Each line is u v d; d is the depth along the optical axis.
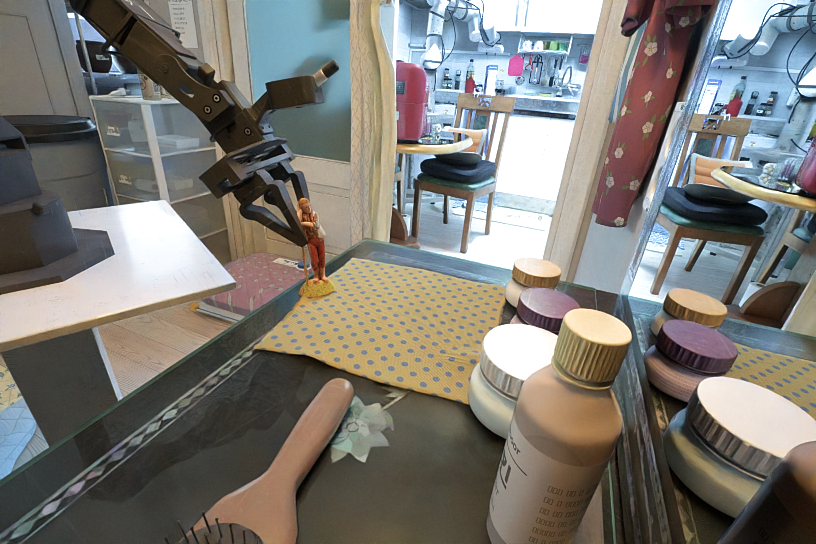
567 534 0.193
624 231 0.726
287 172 0.439
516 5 3.012
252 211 0.398
